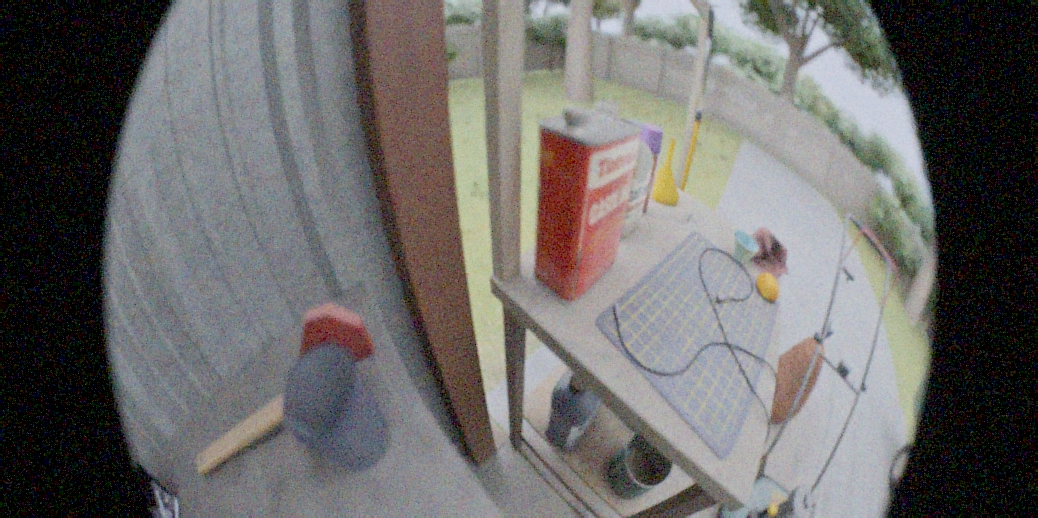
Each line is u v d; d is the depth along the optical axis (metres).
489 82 0.309
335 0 0.204
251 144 0.211
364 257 0.437
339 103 0.292
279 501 0.151
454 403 0.608
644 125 0.559
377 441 0.202
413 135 0.284
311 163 0.279
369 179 0.385
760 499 0.571
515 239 0.461
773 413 0.870
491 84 0.308
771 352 0.366
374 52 0.203
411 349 0.621
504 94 0.312
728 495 0.230
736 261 0.547
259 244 0.273
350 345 0.270
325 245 0.345
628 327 0.425
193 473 0.099
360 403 0.176
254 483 0.150
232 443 0.150
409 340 0.605
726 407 0.312
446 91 0.286
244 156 0.208
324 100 0.272
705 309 0.446
